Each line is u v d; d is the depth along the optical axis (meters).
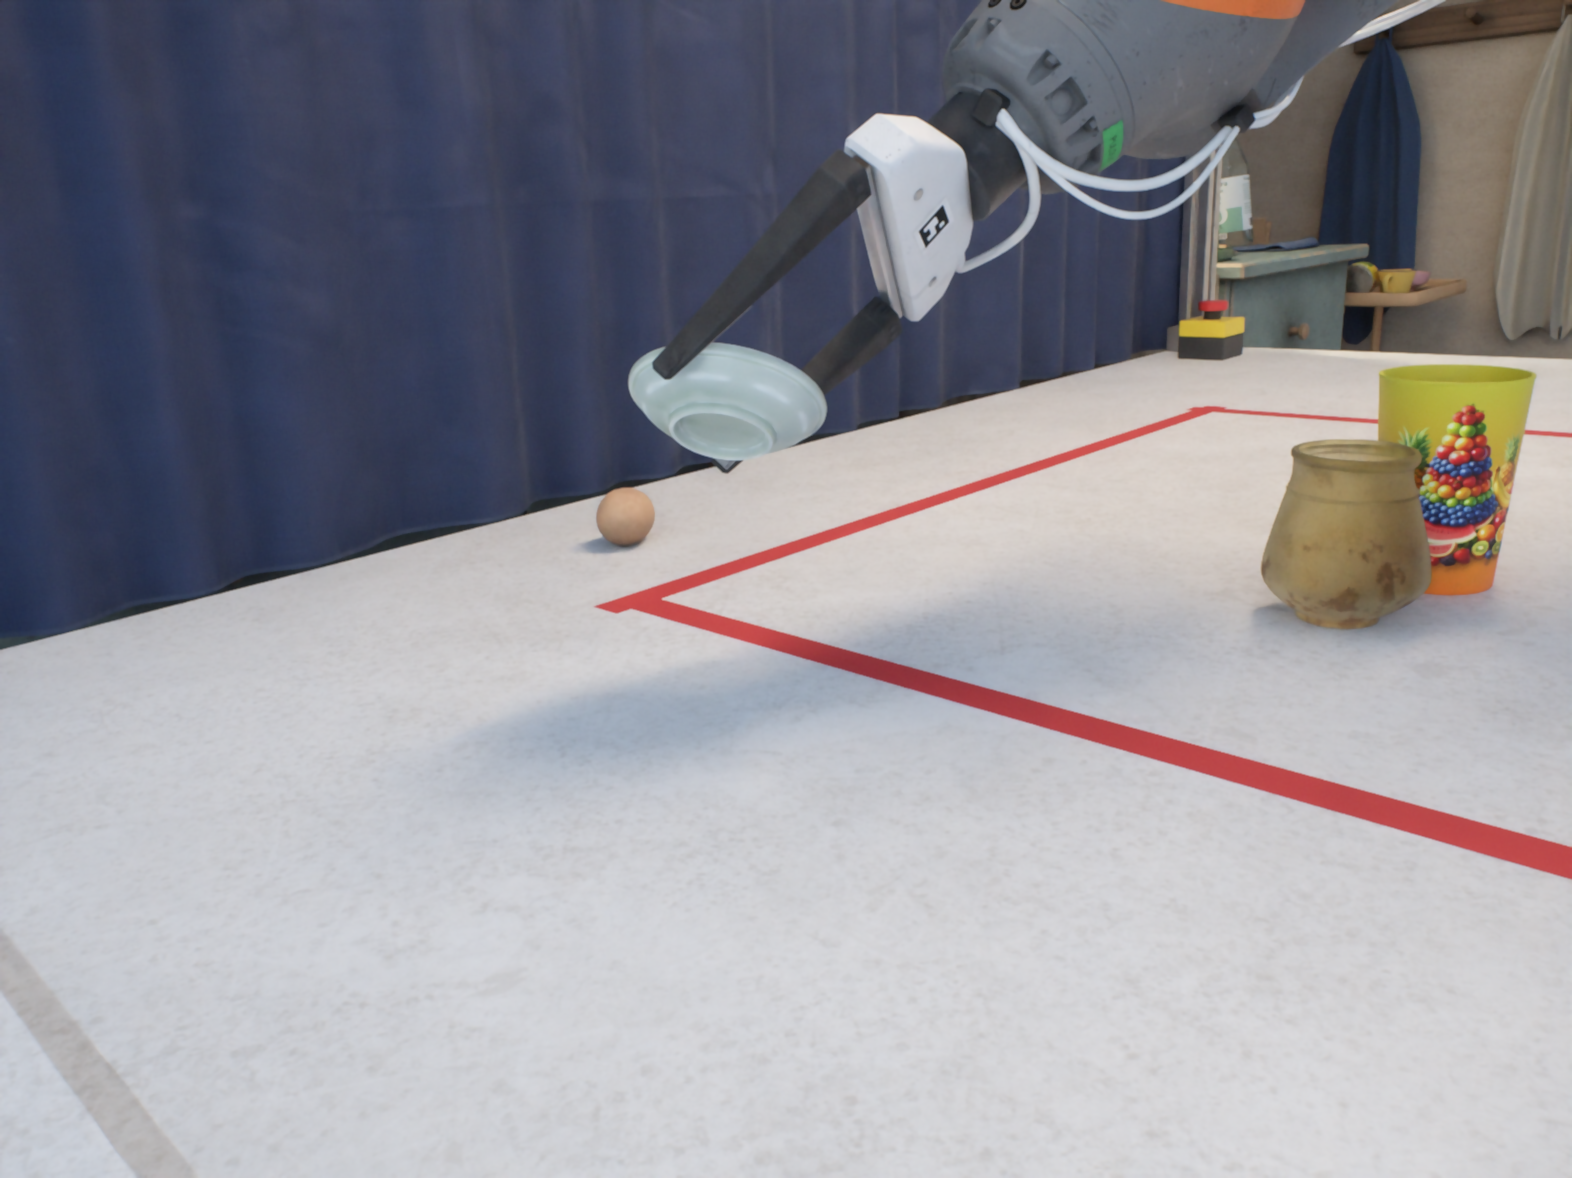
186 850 0.490
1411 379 0.736
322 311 0.878
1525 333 2.844
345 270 0.898
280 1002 0.390
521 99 0.985
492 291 0.973
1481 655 0.616
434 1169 0.317
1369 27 0.815
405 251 0.932
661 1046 0.359
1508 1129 0.311
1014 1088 0.335
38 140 0.739
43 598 0.767
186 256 0.814
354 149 0.892
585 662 0.674
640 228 1.075
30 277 0.739
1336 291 2.543
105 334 0.780
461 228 0.943
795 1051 0.354
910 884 0.437
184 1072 0.359
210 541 0.843
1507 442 0.675
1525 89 2.774
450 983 0.395
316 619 0.775
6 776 0.568
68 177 0.752
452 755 0.565
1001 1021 0.362
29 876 0.476
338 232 0.888
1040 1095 0.331
